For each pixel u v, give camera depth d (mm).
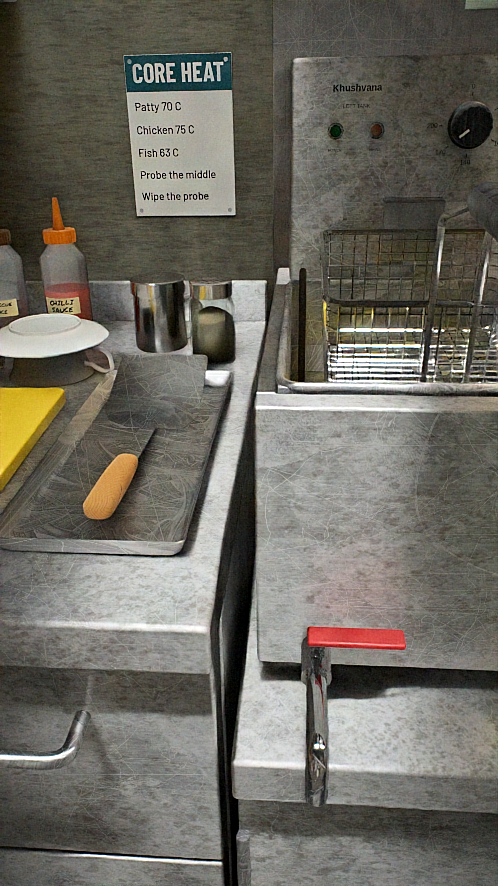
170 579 487
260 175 997
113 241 1054
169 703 498
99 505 530
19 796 555
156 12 919
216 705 504
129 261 1066
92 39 939
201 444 680
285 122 963
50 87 968
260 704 538
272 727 518
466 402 444
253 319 1067
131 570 498
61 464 645
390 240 708
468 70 658
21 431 682
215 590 478
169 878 587
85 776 539
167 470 632
